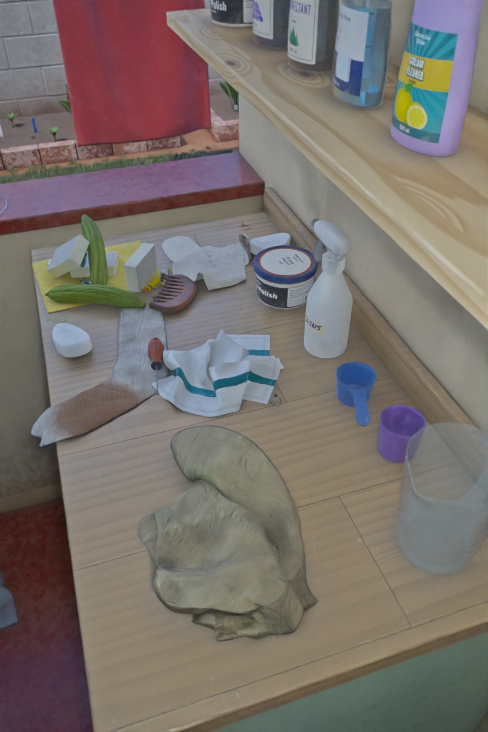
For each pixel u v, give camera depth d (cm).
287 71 82.1
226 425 92.1
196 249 129.8
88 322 112.2
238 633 66.8
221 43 93.7
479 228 48.8
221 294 118.7
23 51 413.7
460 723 96.8
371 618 69.1
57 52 420.4
